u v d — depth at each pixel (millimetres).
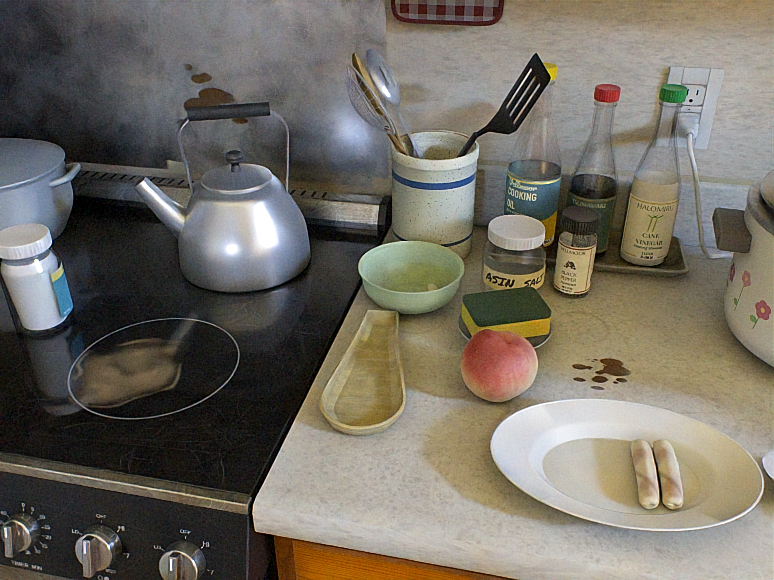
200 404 819
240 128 1213
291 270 1040
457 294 1013
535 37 1043
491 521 676
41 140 1200
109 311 982
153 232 1179
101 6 1160
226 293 1019
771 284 814
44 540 760
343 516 682
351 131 1173
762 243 820
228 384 849
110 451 757
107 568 750
